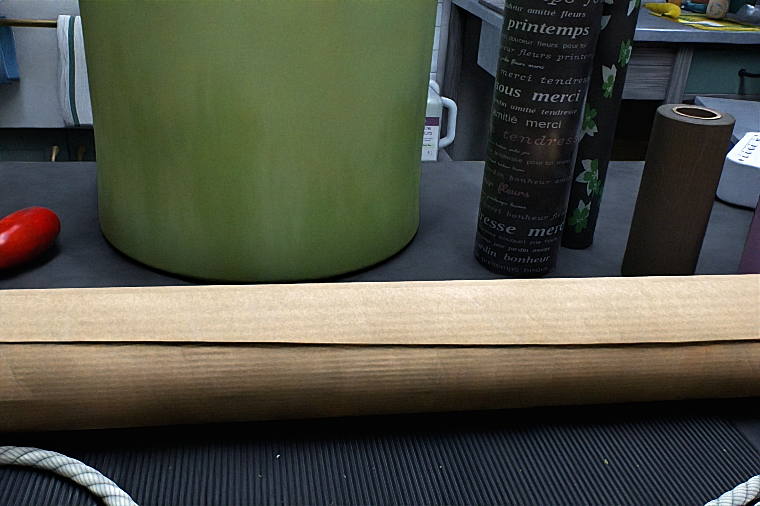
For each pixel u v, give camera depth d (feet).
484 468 1.216
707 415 1.380
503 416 1.338
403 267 1.871
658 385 1.294
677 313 1.283
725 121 1.659
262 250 1.685
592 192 1.964
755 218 1.811
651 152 1.742
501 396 1.255
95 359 1.122
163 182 1.650
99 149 1.804
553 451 1.266
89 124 5.463
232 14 1.459
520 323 1.234
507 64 1.685
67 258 1.811
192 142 1.577
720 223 2.258
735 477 1.228
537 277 1.863
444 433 1.293
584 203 1.974
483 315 1.233
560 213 1.815
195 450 1.218
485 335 1.219
